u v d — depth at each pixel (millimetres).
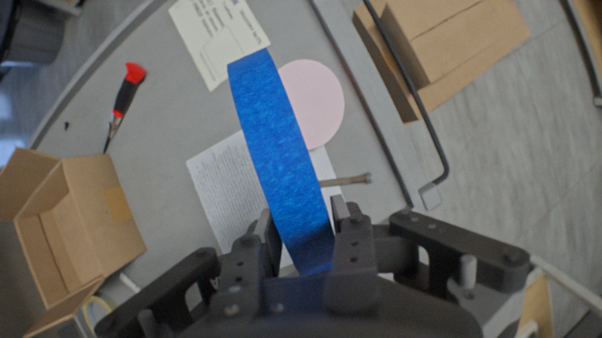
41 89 1314
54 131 423
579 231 1163
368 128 384
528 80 1122
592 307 676
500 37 589
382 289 72
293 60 382
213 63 389
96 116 412
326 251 147
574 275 1188
